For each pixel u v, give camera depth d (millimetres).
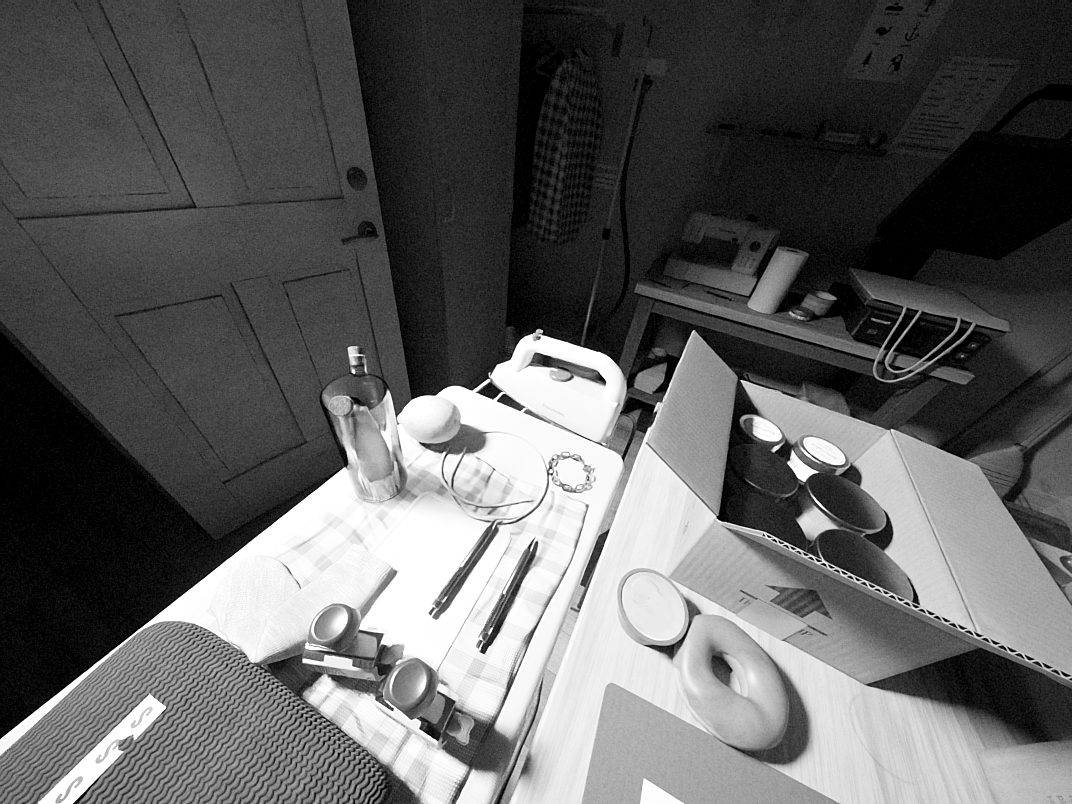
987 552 341
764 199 1655
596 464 550
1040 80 1172
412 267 1428
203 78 746
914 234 1263
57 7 587
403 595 373
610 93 1700
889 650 317
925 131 1335
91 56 632
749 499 395
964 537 350
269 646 293
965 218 1146
